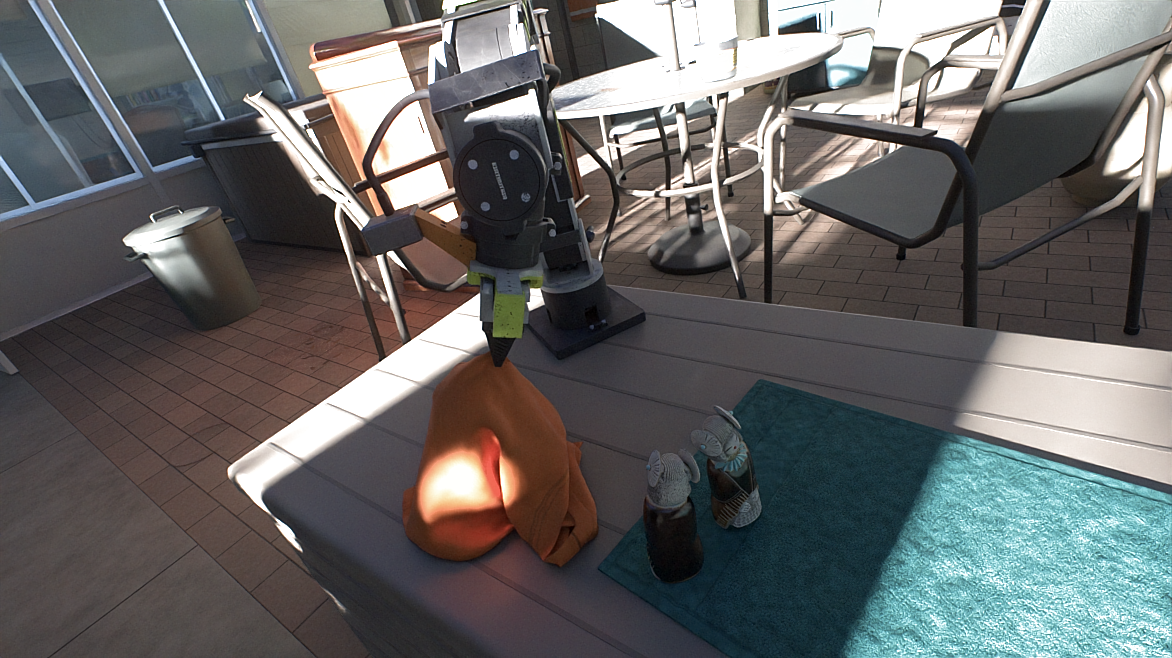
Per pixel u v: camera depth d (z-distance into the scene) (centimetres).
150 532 152.5
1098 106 113.9
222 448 181.1
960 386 55.0
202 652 115.7
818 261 204.1
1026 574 38.0
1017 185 117.5
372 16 510.4
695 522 41.3
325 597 121.1
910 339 63.0
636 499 51.5
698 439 41.2
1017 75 94.9
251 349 245.0
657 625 40.9
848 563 41.4
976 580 38.4
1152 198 124.0
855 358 62.1
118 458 189.6
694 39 299.5
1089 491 42.3
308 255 353.6
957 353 59.3
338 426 72.5
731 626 39.3
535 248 46.2
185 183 401.8
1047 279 164.8
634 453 56.6
